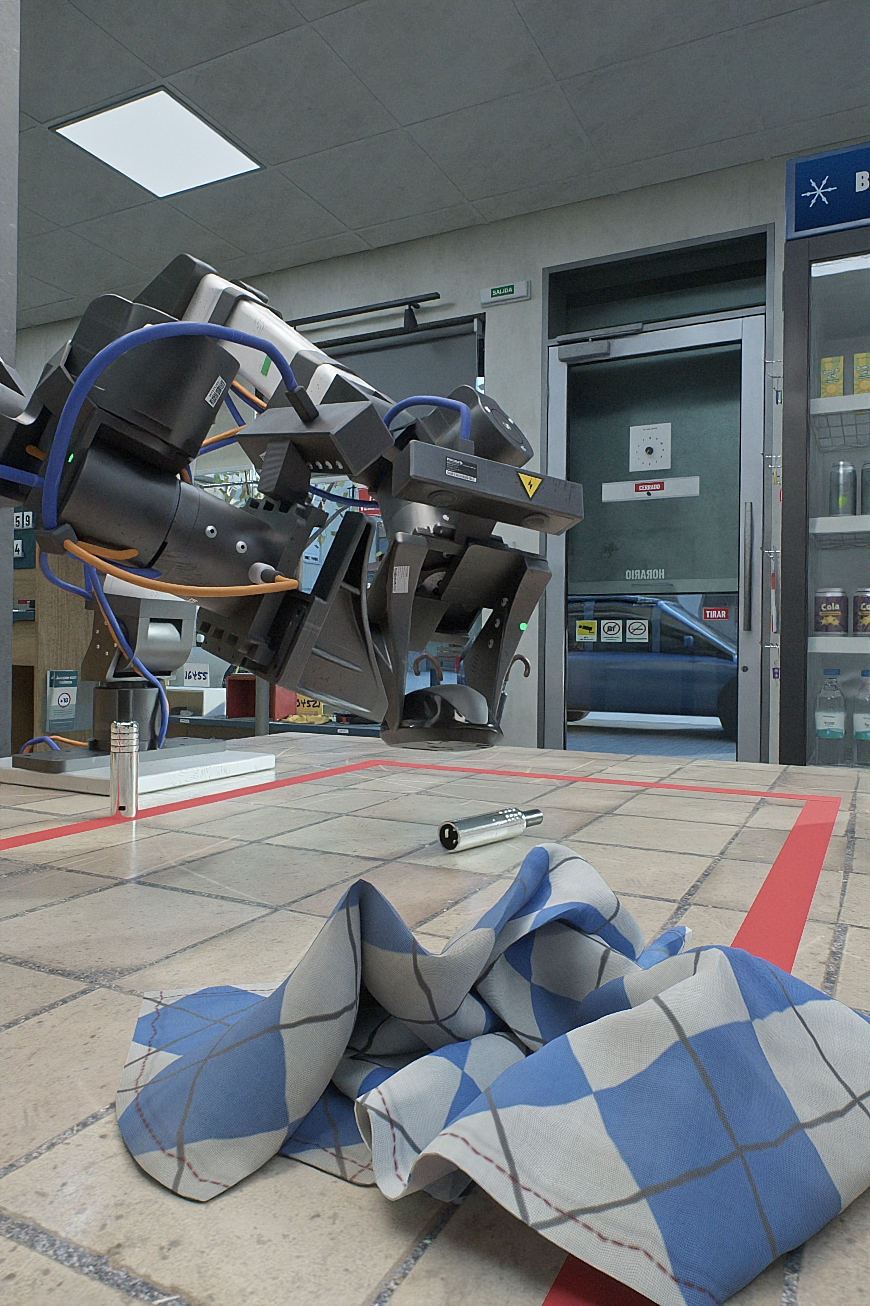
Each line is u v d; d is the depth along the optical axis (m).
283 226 4.005
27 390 0.463
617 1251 0.163
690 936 0.313
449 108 3.114
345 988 0.223
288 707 4.083
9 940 0.362
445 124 3.210
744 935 0.378
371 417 0.437
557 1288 0.168
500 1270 0.173
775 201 3.400
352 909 0.229
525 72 2.915
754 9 2.616
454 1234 0.184
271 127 3.241
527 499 0.547
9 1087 0.242
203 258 4.347
